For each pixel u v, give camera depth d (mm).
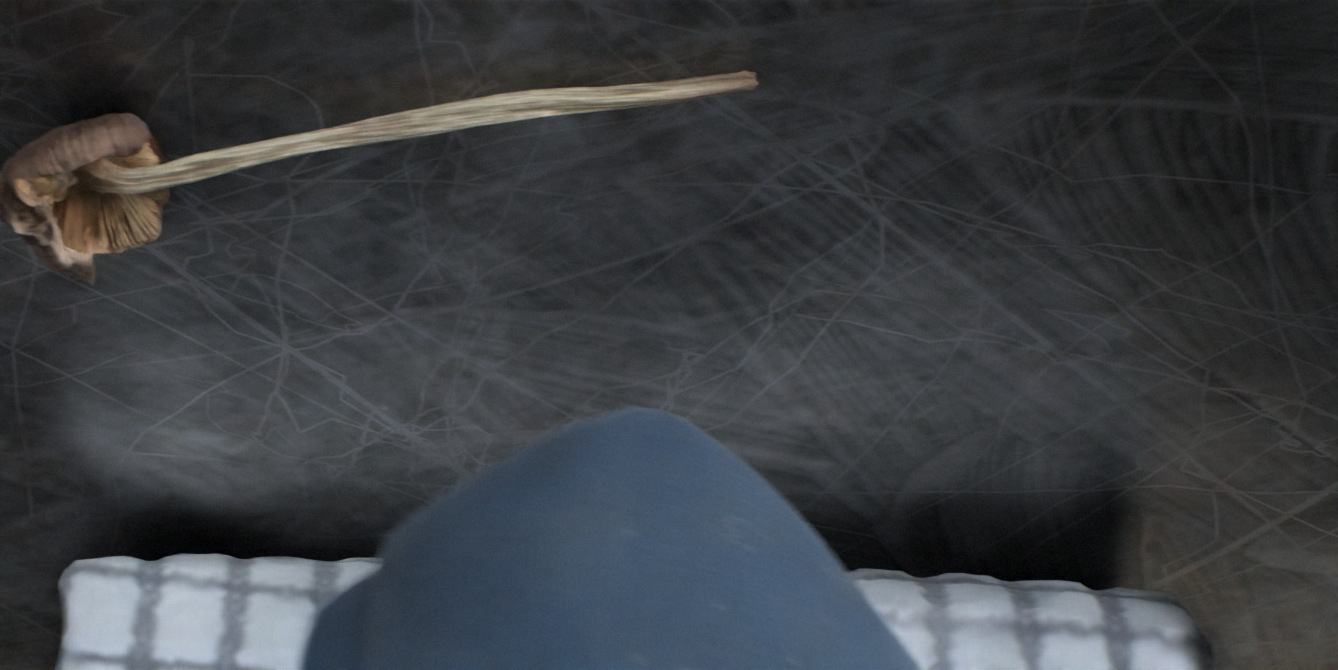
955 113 330
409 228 346
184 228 344
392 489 395
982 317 364
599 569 90
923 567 417
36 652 431
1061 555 415
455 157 334
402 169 336
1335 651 441
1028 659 390
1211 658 392
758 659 88
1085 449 391
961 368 374
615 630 88
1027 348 370
